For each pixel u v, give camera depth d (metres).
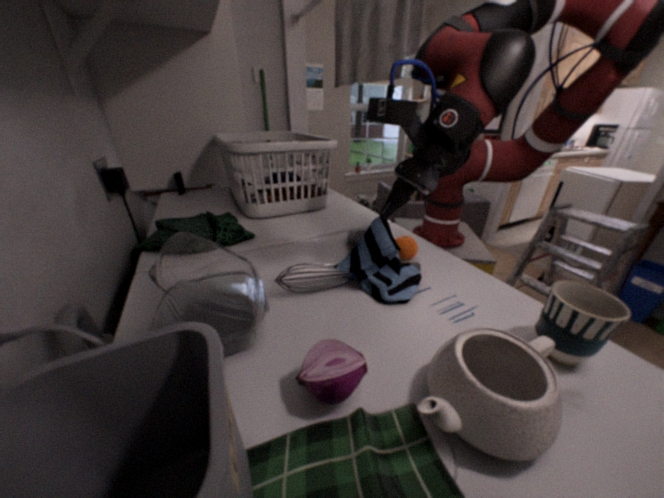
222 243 0.644
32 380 0.165
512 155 0.794
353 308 0.455
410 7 0.778
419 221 1.233
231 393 0.314
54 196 0.495
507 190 2.725
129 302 0.459
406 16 0.739
